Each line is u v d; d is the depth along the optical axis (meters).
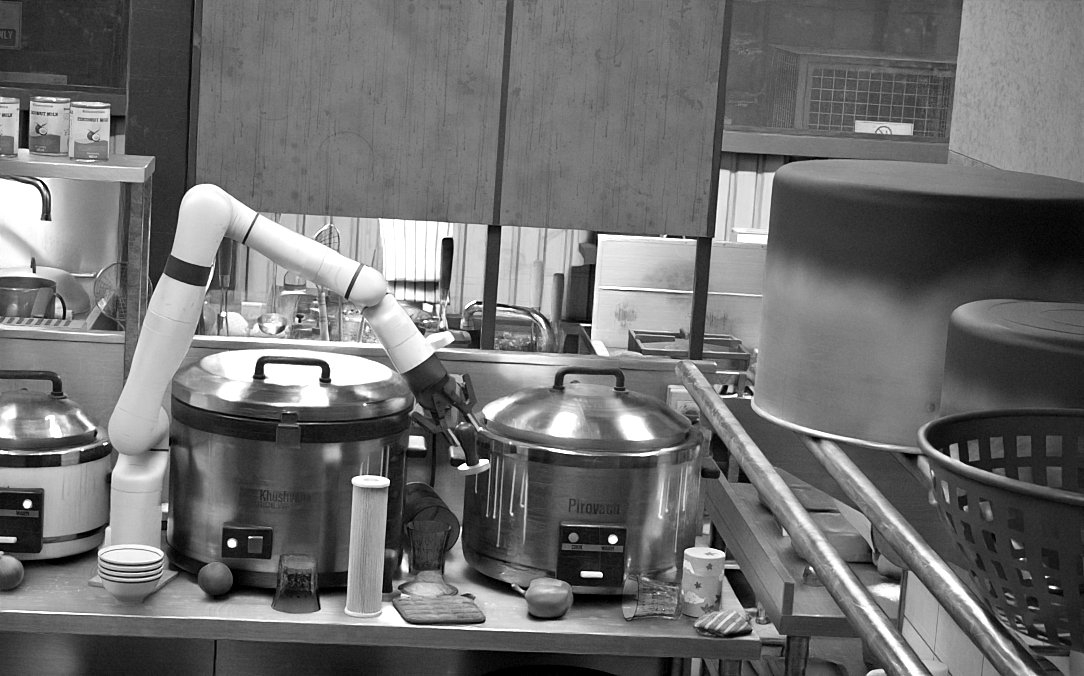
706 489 4.987
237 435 4.116
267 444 4.109
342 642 4.045
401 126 4.654
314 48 4.612
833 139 7.649
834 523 4.595
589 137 4.689
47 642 4.740
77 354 4.640
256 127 4.631
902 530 1.650
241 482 4.130
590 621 4.151
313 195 4.664
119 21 9.803
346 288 4.091
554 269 7.753
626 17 4.652
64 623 3.998
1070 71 2.354
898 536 1.644
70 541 4.240
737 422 1.984
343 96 4.634
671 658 4.784
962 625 1.463
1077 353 1.607
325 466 4.133
